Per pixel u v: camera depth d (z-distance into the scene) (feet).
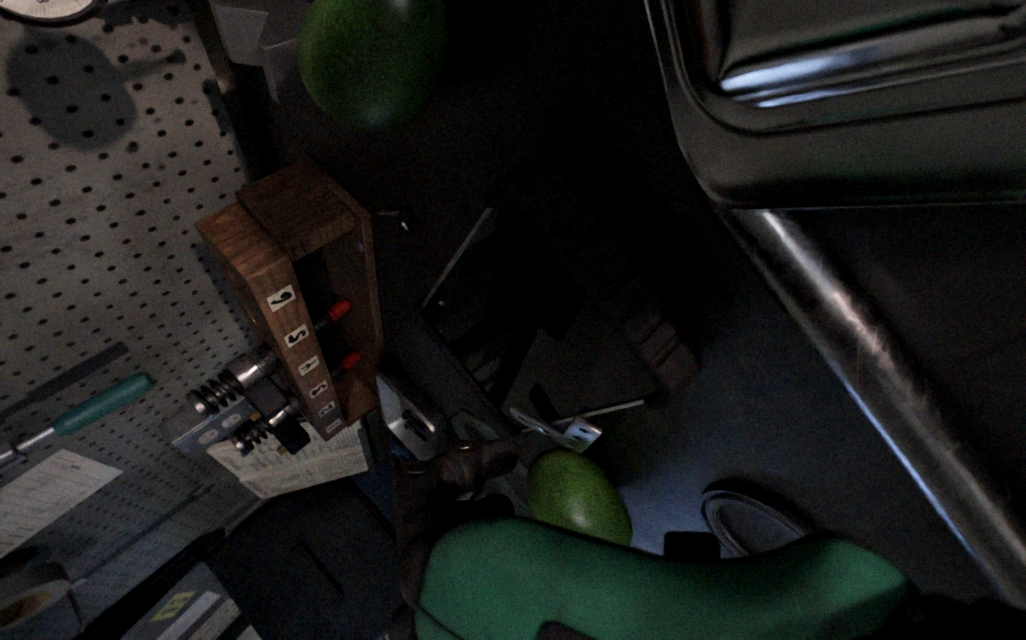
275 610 3.941
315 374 2.041
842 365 0.605
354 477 4.496
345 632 3.953
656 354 0.799
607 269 0.803
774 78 0.410
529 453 1.775
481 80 0.871
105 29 1.287
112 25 1.292
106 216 1.620
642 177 0.753
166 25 1.381
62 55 1.259
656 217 0.779
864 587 0.319
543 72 0.768
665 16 0.513
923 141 0.426
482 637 0.436
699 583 0.380
